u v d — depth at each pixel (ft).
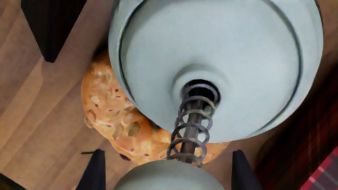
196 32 0.859
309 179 1.221
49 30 1.035
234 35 0.856
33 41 1.450
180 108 0.840
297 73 0.915
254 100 0.892
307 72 0.926
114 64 0.973
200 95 0.860
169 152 0.775
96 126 1.445
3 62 1.488
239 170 0.685
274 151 1.459
